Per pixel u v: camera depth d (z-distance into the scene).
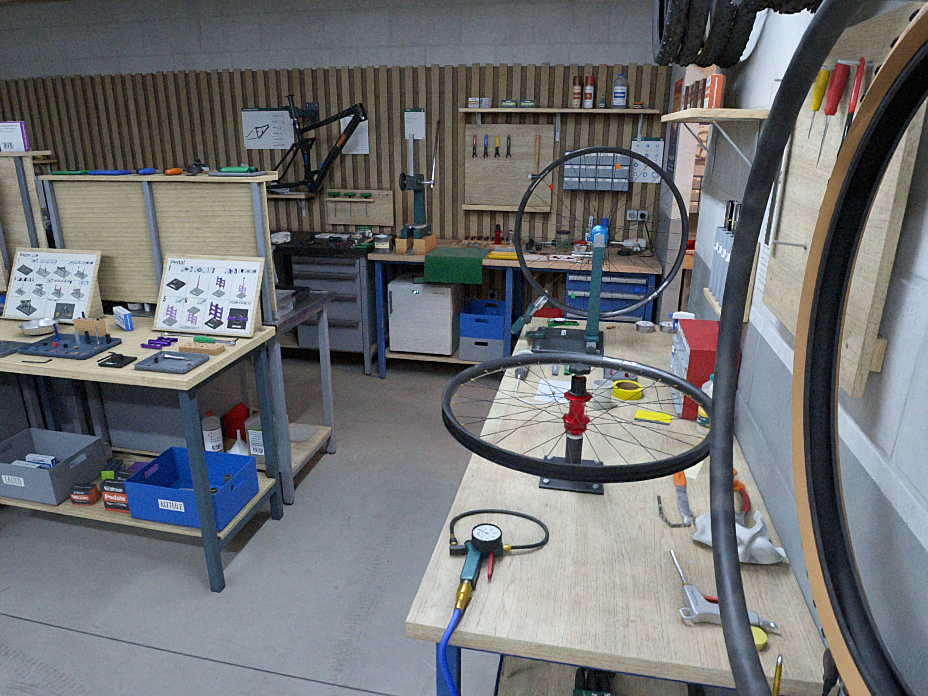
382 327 4.299
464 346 4.275
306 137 4.657
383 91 4.421
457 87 4.326
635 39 4.041
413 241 4.216
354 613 2.274
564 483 1.473
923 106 0.770
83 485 2.537
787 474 1.276
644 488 1.468
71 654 2.058
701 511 1.378
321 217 4.842
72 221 2.683
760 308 1.577
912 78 0.667
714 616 1.051
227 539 2.389
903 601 0.781
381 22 4.324
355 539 2.692
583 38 4.102
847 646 0.653
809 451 0.824
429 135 4.471
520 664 1.849
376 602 2.330
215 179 2.454
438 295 4.200
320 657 2.077
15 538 2.647
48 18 4.803
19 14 4.841
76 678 1.965
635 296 3.845
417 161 4.552
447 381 4.400
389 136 4.531
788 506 1.253
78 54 4.851
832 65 1.061
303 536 2.707
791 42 1.444
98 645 2.100
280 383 2.731
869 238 0.878
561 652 1.017
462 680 1.995
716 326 1.953
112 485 2.442
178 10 4.579
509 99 4.286
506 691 1.757
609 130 4.203
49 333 2.477
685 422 1.804
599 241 2.258
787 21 1.484
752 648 0.656
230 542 2.659
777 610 1.086
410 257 4.047
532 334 2.478
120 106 4.862
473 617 1.073
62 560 2.519
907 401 0.821
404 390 4.242
